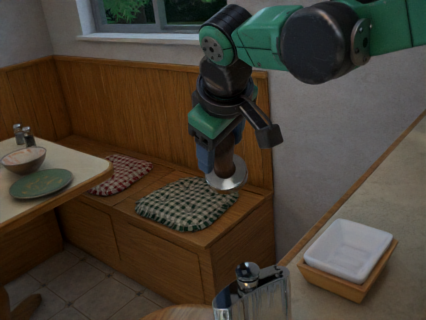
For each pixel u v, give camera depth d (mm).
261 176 1787
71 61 2404
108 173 1439
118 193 1908
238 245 1646
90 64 2293
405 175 846
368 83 1358
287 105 1590
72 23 2290
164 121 2067
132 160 2148
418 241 656
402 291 566
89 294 1988
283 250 1892
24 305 1819
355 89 1394
